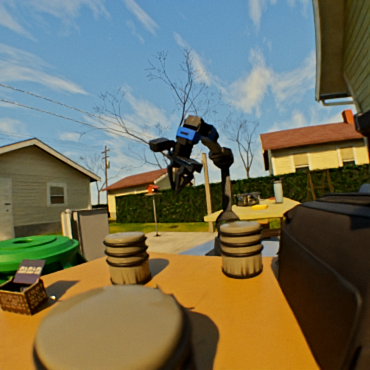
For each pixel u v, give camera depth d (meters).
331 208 0.127
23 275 0.193
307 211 0.164
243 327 0.151
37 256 0.492
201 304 0.211
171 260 0.412
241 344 0.127
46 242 0.617
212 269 0.332
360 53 1.259
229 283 0.263
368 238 0.065
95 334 0.052
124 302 0.079
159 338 0.055
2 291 0.142
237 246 0.271
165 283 0.286
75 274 0.319
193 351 0.070
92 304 0.074
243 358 0.108
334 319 0.072
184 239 3.756
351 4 0.902
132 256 0.277
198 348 0.129
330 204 0.143
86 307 0.071
